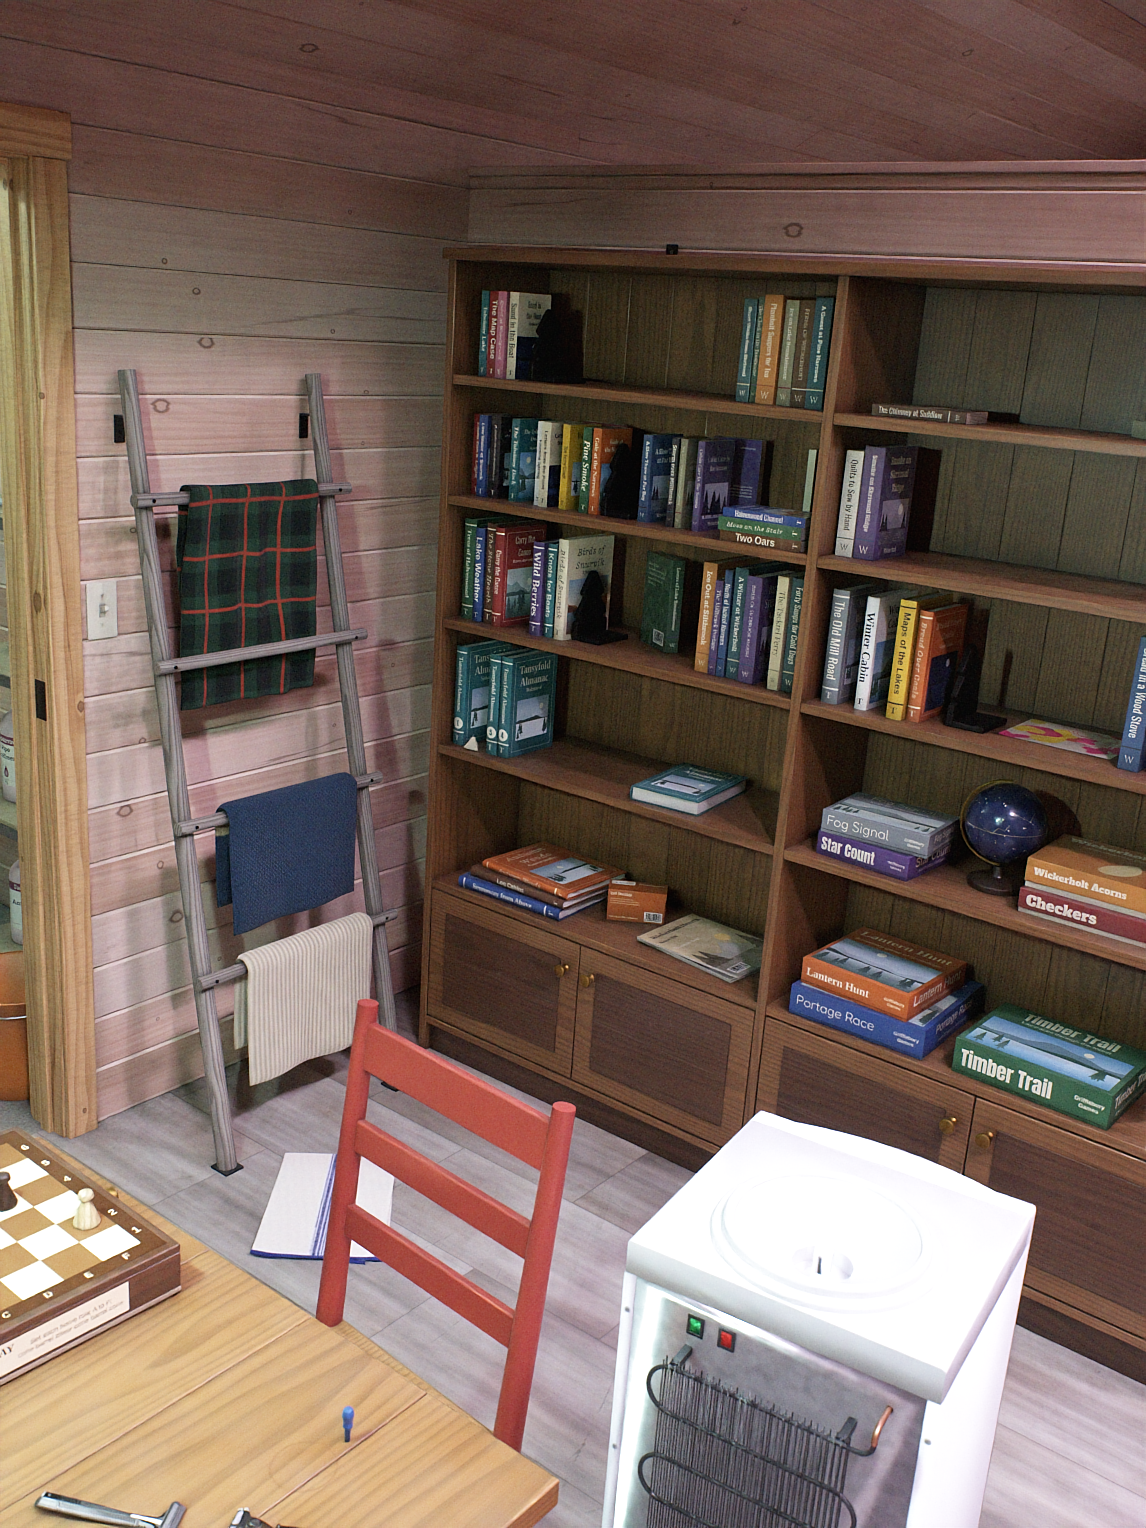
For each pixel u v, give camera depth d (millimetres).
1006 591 2512
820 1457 1293
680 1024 3135
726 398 2939
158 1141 3197
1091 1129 2602
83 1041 3145
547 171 3317
